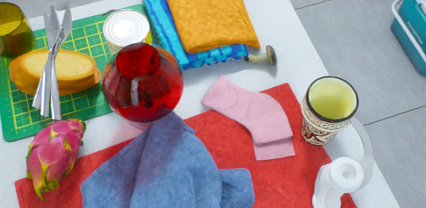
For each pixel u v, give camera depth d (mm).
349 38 2006
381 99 1868
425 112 1842
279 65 888
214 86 851
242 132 818
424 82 1906
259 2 959
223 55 863
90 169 784
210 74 878
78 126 772
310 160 794
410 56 1942
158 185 732
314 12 2070
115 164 784
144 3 956
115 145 805
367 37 2009
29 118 829
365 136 671
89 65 808
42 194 764
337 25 2038
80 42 906
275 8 952
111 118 834
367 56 1963
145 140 805
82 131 796
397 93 1881
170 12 906
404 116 1833
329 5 2089
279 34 922
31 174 726
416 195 1685
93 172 777
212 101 840
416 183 1706
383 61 1952
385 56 1964
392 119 1826
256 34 922
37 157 715
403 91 1885
